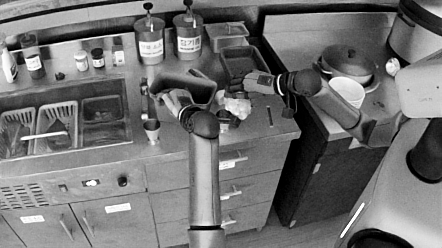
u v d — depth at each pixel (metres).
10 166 1.037
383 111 1.361
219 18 1.650
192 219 0.729
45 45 1.422
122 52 1.416
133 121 1.231
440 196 0.486
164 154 1.134
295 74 0.940
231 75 1.314
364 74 1.429
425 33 1.428
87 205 1.264
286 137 1.252
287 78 0.938
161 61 1.488
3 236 1.272
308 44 1.681
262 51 1.772
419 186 0.500
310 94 0.907
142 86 1.297
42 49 1.425
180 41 1.448
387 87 1.482
